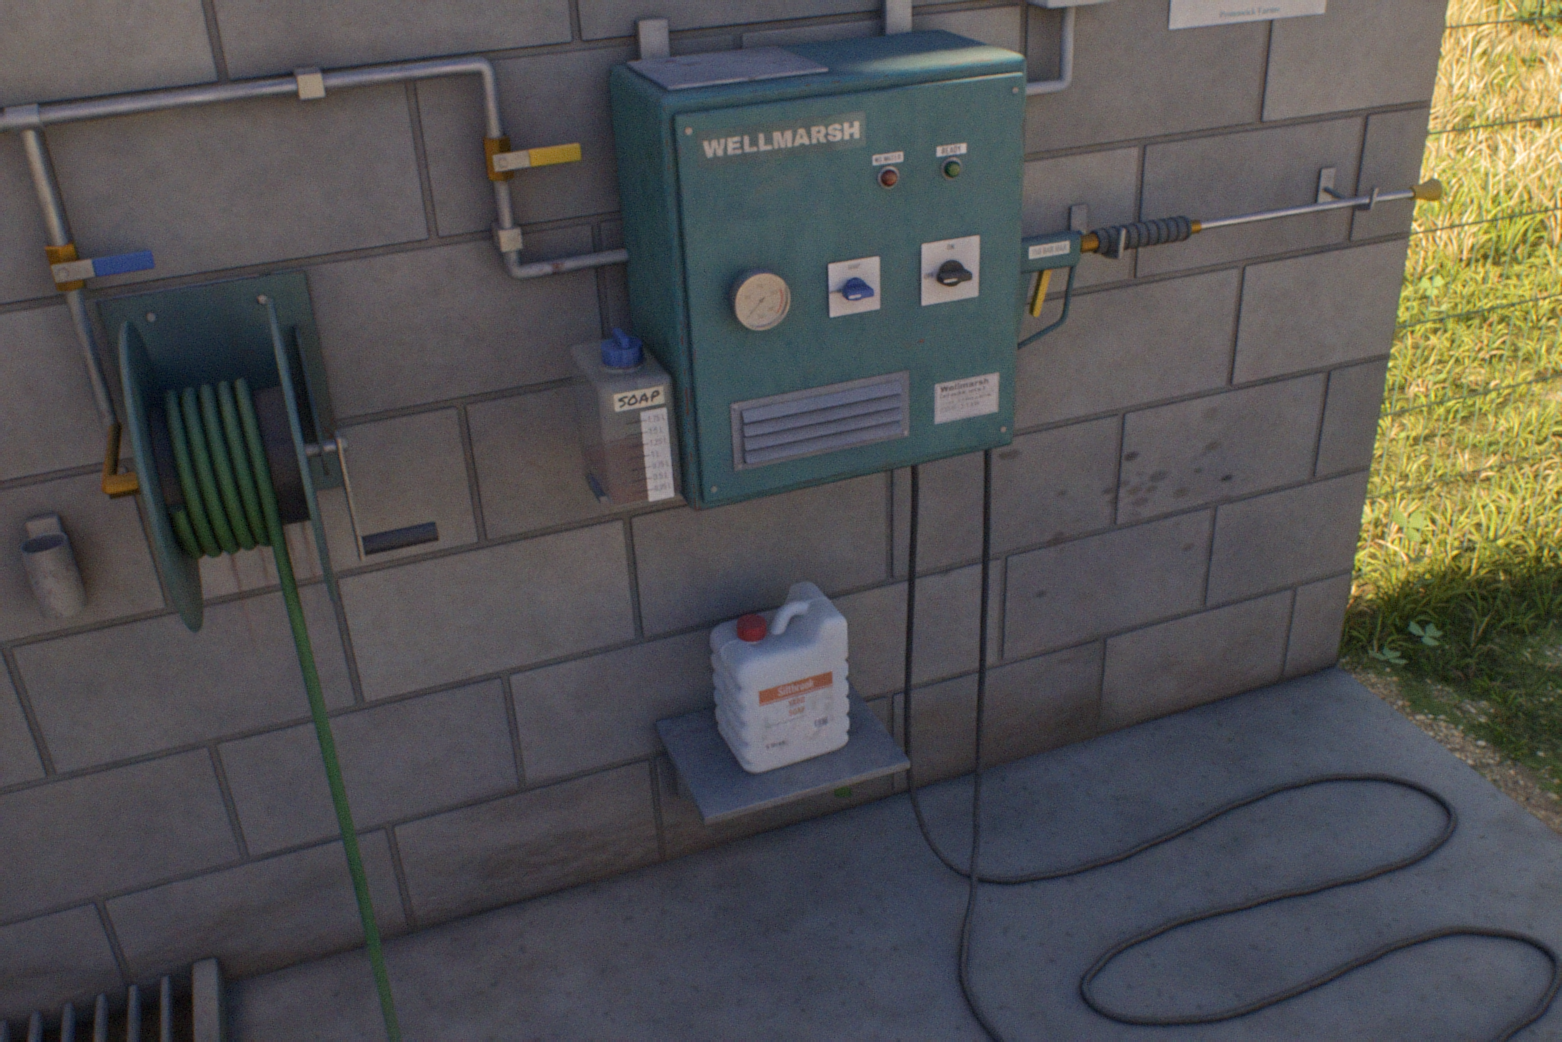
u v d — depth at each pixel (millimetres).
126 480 1642
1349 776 2628
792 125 1704
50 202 1658
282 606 2041
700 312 1769
